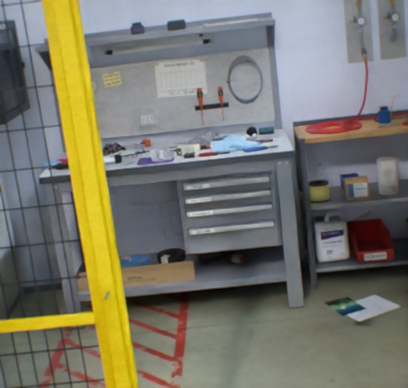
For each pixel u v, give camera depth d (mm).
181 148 4174
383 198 4361
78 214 1936
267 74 4504
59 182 4081
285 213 4116
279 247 4657
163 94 4548
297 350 3771
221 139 4358
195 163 4035
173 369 3729
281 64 4547
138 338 4112
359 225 4766
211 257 4561
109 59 4562
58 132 4684
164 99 4557
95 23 4509
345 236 4506
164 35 4219
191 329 4145
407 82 4557
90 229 1907
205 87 4532
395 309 4094
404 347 3675
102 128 4611
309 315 4145
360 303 4217
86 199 1887
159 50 4542
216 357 3798
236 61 4452
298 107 4611
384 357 3604
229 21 4442
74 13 1802
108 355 2037
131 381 2050
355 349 3713
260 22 4189
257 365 3670
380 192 4446
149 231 4837
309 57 4532
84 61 1831
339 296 4342
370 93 4579
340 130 4307
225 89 4533
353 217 4783
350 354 3670
